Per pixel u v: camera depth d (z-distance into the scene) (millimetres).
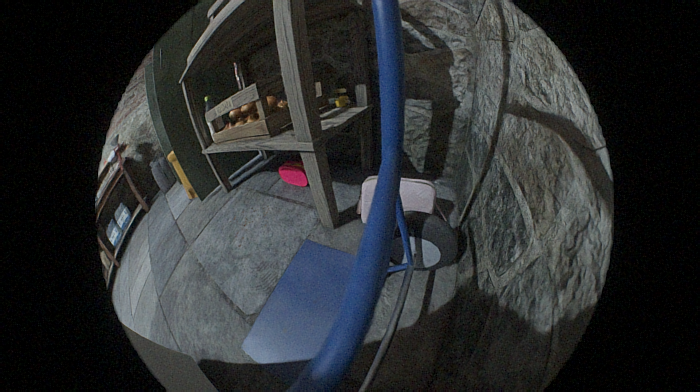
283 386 208
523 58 66
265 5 120
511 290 132
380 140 704
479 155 367
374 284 71
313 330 321
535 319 64
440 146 604
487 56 194
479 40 198
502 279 169
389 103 131
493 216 254
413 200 431
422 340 285
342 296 382
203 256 478
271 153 1040
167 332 192
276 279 425
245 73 576
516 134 168
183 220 656
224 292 384
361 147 698
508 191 203
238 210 655
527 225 139
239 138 460
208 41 142
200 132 497
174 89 283
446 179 684
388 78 114
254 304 366
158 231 609
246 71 574
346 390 213
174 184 1167
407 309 347
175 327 230
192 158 587
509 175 205
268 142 373
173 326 228
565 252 54
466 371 125
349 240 508
